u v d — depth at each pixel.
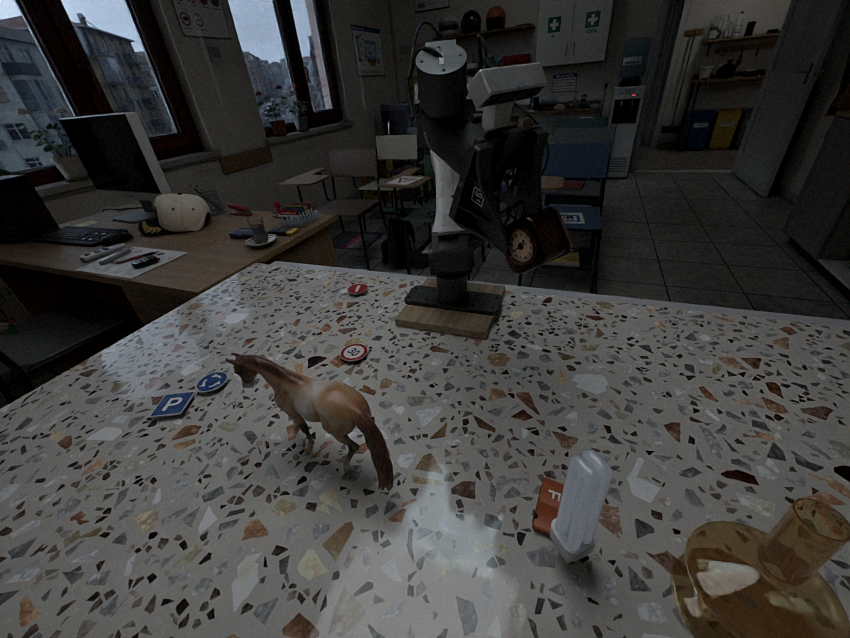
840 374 0.542
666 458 0.450
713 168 4.600
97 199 2.210
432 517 0.412
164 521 0.433
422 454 0.483
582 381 0.572
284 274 1.006
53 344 1.409
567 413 0.521
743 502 0.399
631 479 0.431
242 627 0.340
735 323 0.665
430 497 0.432
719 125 5.310
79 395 0.640
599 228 1.987
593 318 0.713
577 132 2.736
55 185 2.010
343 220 3.990
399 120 4.703
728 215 3.215
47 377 1.998
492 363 0.625
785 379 0.543
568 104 4.271
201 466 0.495
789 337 0.621
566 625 0.322
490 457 0.471
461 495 0.431
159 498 0.459
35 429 0.579
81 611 0.361
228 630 0.339
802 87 3.122
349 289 0.876
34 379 1.992
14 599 0.375
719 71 5.040
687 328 0.664
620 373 0.580
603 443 0.475
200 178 2.783
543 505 0.395
